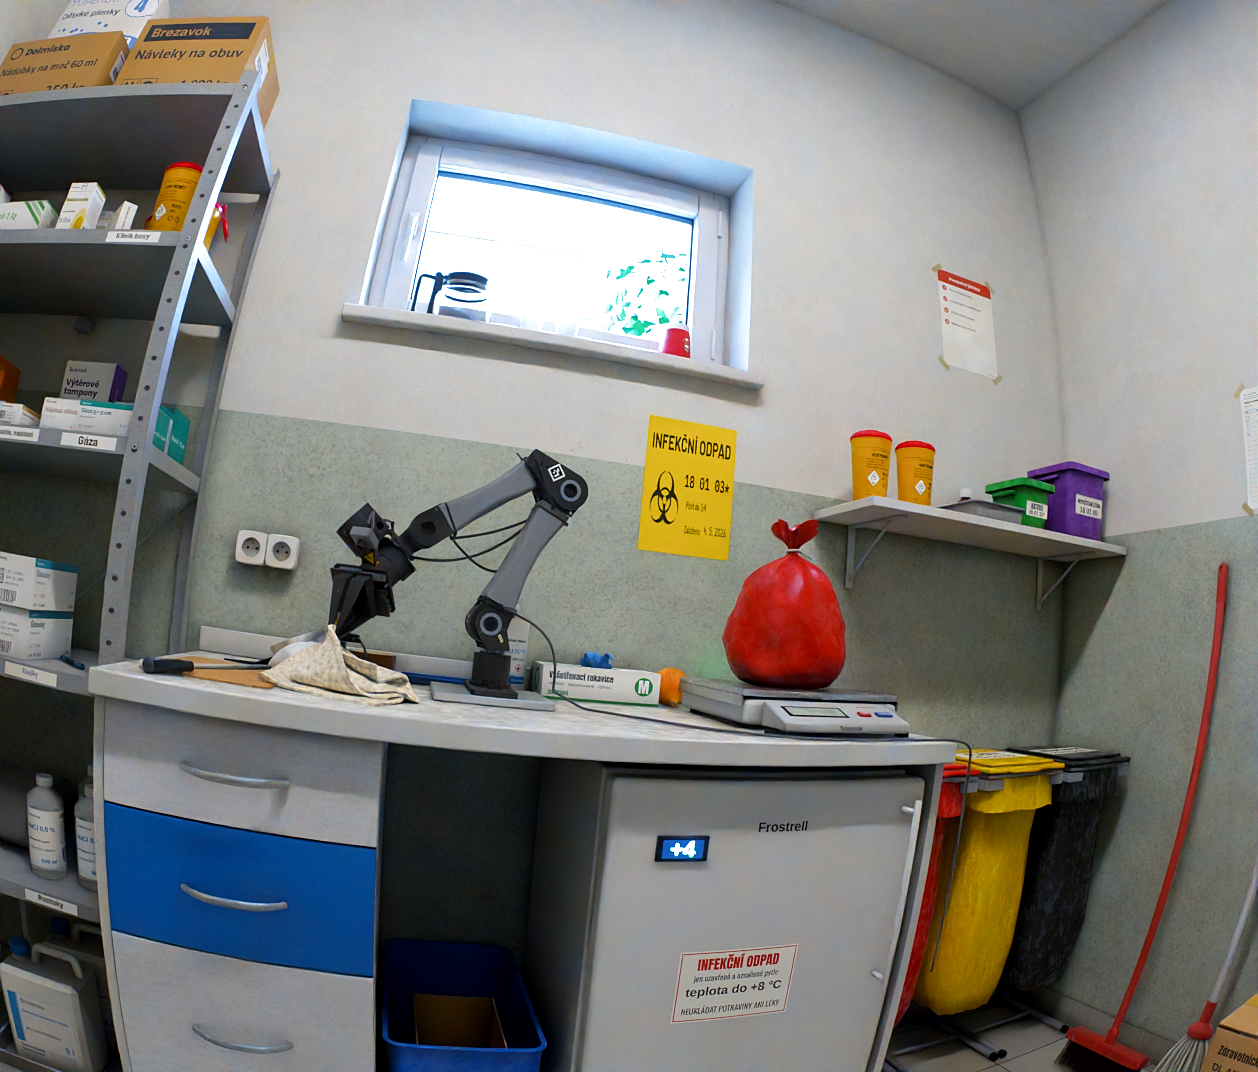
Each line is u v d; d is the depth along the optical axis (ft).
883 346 6.230
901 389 6.231
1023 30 5.868
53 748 4.296
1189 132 4.725
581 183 6.175
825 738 3.612
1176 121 4.860
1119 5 4.915
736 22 6.293
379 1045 4.625
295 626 4.871
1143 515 5.607
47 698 4.325
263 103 4.540
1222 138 4.335
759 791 3.557
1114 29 5.286
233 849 2.909
